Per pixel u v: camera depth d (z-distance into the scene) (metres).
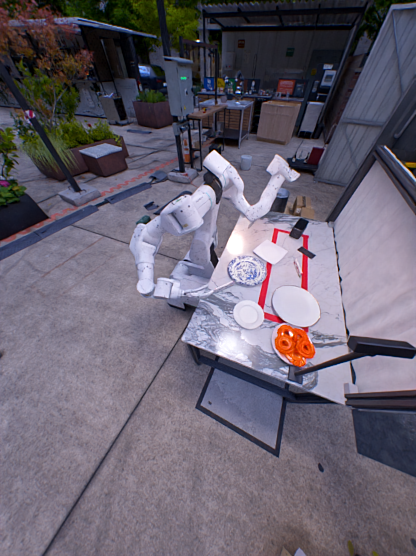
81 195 2.845
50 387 1.275
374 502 0.962
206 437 1.118
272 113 4.858
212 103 4.445
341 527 0.908
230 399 1.245
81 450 1.072
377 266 0.790
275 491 0.981
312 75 5.779
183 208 0.708
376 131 2.778
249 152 4.758
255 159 4.414
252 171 3.915
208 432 1.133
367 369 0.695
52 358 1.398
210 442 1.104
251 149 4.929
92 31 5.669
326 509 0.944
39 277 1.915
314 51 5.417
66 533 0.883
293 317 0.904
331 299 0.990
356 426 1.162
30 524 0.898
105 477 1.004
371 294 0.786
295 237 1.312
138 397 1.245
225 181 0.936
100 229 2.477
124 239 2.347
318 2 4.084
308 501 0.961
